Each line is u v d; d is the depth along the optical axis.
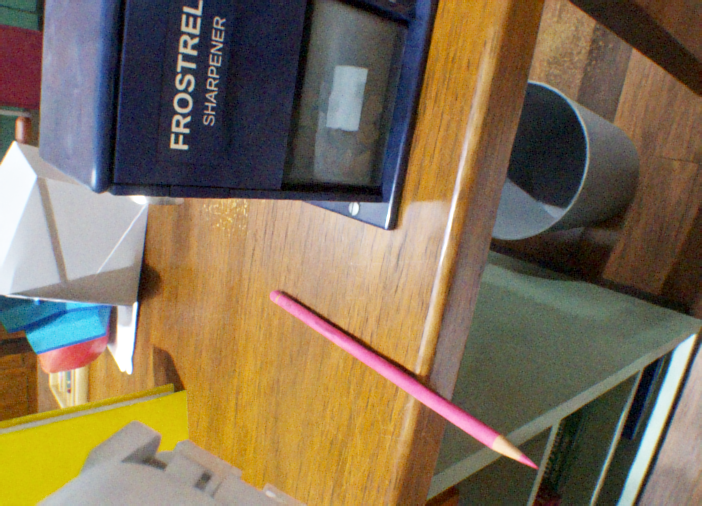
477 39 0.203
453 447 0.362
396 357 0.244
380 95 0.235
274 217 0.311
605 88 0.997
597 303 0.818
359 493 0.269
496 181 0.226
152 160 0.161
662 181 0.933
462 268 0.228
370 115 0.230
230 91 0.171
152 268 0.451
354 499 0.272
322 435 0.289
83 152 0.156
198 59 0.160
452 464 0.342
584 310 0.765
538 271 0.981
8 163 0.432
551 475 0.699
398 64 0.226
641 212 0.964
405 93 0.224
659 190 0.938
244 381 0.347
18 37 0.525
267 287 0.320
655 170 0.941
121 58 0.146
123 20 0.143
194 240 0.389
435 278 0.226
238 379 0.353
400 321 0.241
